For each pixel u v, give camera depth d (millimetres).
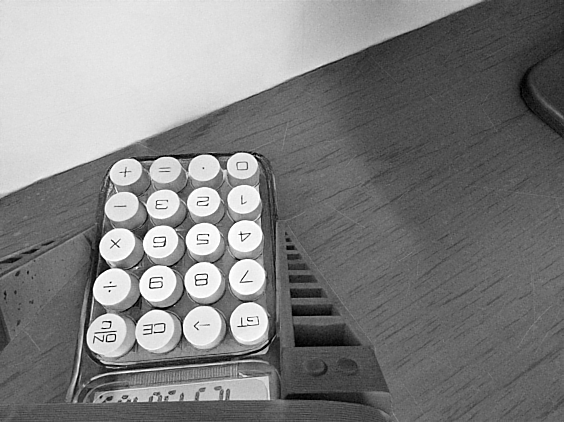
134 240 159
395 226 196
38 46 147
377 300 178
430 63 251
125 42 164
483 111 233
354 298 178
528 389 162
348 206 200
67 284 176
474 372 165
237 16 183
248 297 155
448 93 239
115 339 140
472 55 256
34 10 136
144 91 191
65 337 166
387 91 238
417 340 170
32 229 188
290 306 90
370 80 242
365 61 250
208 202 168
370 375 66
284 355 72
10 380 157
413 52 255
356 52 257
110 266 163
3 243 184
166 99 203
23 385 157
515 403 160
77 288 175
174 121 220
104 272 152
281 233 153
